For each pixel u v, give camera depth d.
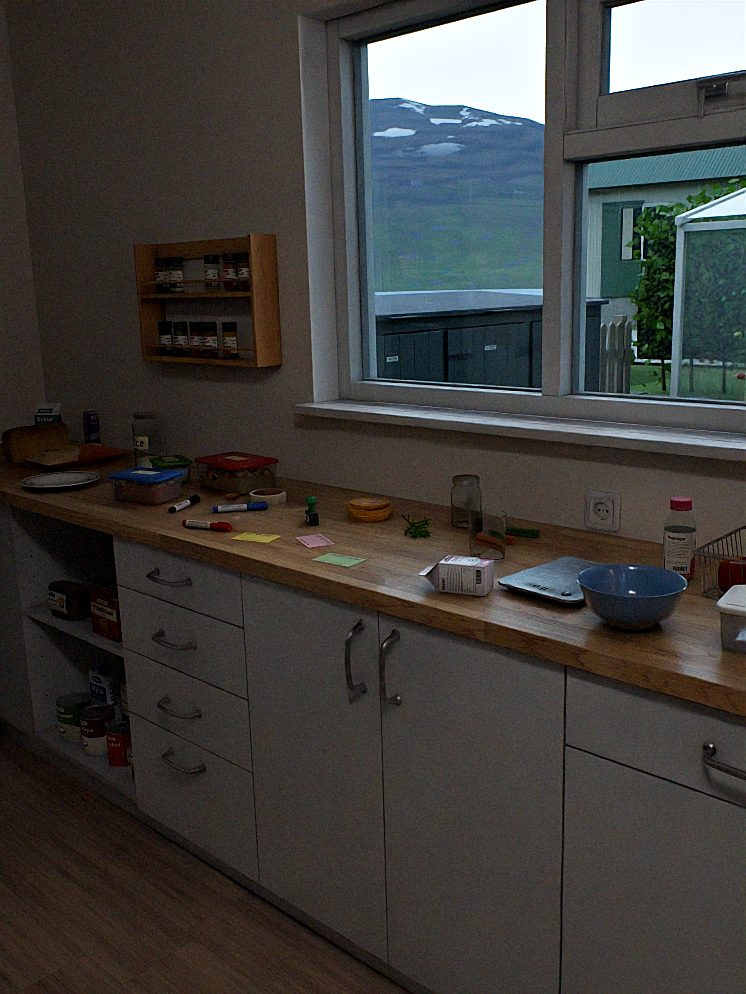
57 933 2.201
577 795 1.520
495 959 1.713
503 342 4.597
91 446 3.077
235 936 2.173
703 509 1.905
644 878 1.461
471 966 1.759
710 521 1.899
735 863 1.350
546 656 1.487
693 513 1.921
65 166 3.267
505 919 1.678
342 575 1.824
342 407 2.509
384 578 1.798
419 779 1.764
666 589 1.542
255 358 2.619
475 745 1.652
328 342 2.638
